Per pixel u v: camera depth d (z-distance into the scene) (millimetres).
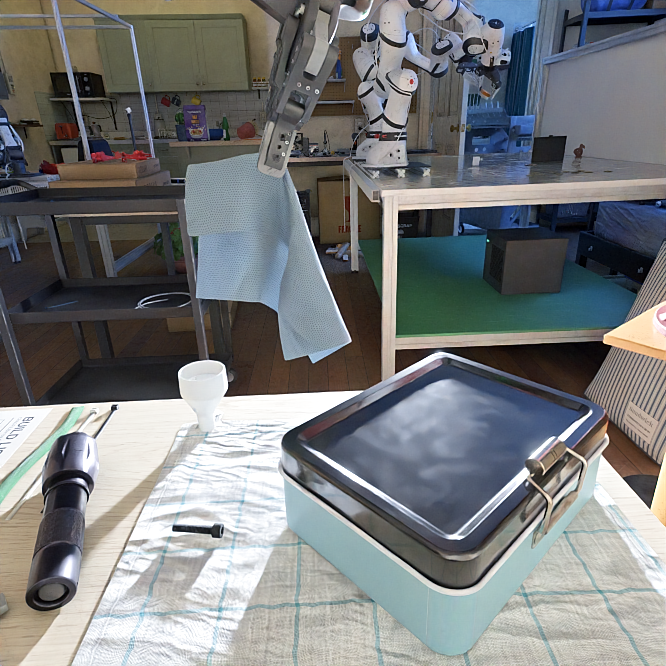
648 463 1563
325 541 322
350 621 291
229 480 409
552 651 273
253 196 396
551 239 2278
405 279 2655
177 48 5666
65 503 350
